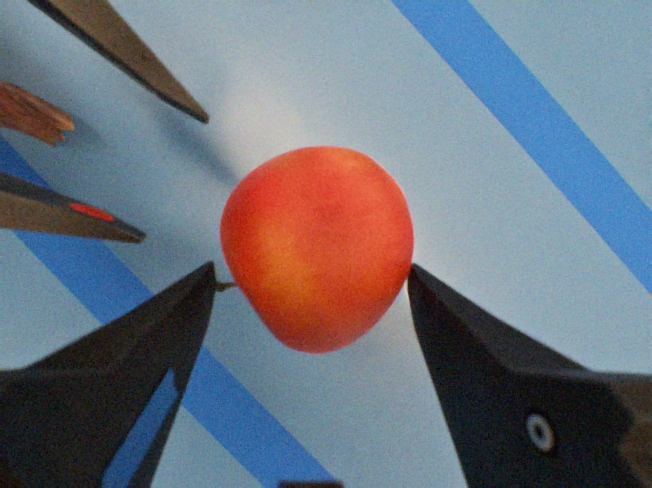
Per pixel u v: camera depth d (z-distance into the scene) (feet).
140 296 0.706
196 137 0.700
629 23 0.720
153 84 0.317
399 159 0.714
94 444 0.224
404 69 0.709
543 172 0.724
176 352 0.322
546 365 0.241
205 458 0.722
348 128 0.709
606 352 0.741
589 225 0.731
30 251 0.697
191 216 0.705
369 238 0.305
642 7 0.720
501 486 0.253
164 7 0.690
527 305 0.733
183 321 0.330
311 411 0.726
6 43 0.682
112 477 0.243
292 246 0.294
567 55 0.718
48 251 0.698
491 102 0.716
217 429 0.720
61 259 0.699
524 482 0.229
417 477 0.737
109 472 0.239
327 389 0.725
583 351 0.740
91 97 0.691
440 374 0.336
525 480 0.228
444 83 0.712
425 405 0.733
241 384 0.719
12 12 0.681
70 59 0.687
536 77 0.718
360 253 0.302
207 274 0.383
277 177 0.319
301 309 0.304
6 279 0.697
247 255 0.307
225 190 0.705
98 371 0.223
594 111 0.724
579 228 0.731
